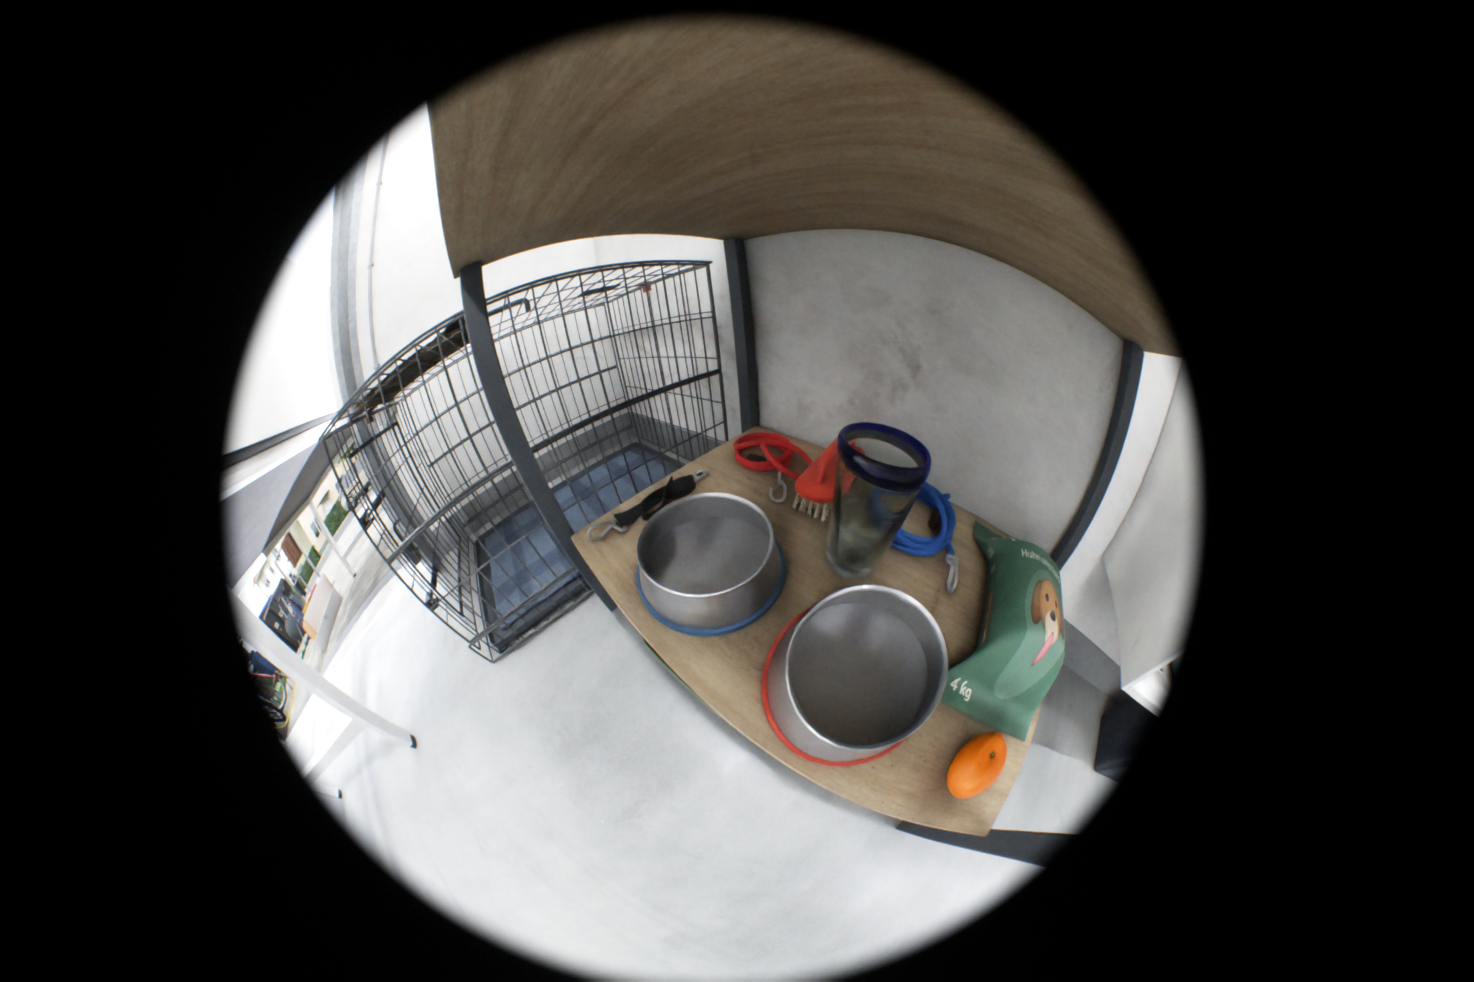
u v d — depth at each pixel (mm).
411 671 280
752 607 246
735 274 378
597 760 266
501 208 53
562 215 119
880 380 356
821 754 128
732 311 439
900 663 180
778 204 171
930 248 149
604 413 407
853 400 414
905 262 198
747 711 182
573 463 1005
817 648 214
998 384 194
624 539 361
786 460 441
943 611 209
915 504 344
